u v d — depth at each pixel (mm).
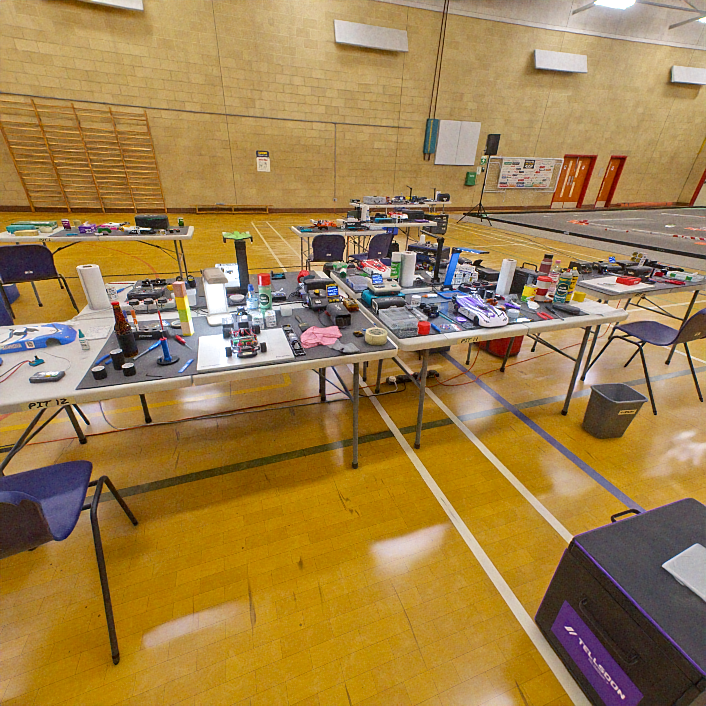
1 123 9558
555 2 12666
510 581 1459
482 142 13968
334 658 1218
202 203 11787
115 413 2349
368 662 1212
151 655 1220
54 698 1130
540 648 1265
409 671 1195
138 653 1224
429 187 14061
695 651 854
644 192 17749
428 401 2558
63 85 9643
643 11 13823
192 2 9737
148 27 9674
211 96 10680
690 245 8419
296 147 11957
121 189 10957
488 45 12542
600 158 16058
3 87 9343
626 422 2204
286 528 1635
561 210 15859
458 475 1945
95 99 9939
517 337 3123
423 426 2305
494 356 3215
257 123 11322
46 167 10140
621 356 3282
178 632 1276
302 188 12566
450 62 12375
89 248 6642
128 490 1806
